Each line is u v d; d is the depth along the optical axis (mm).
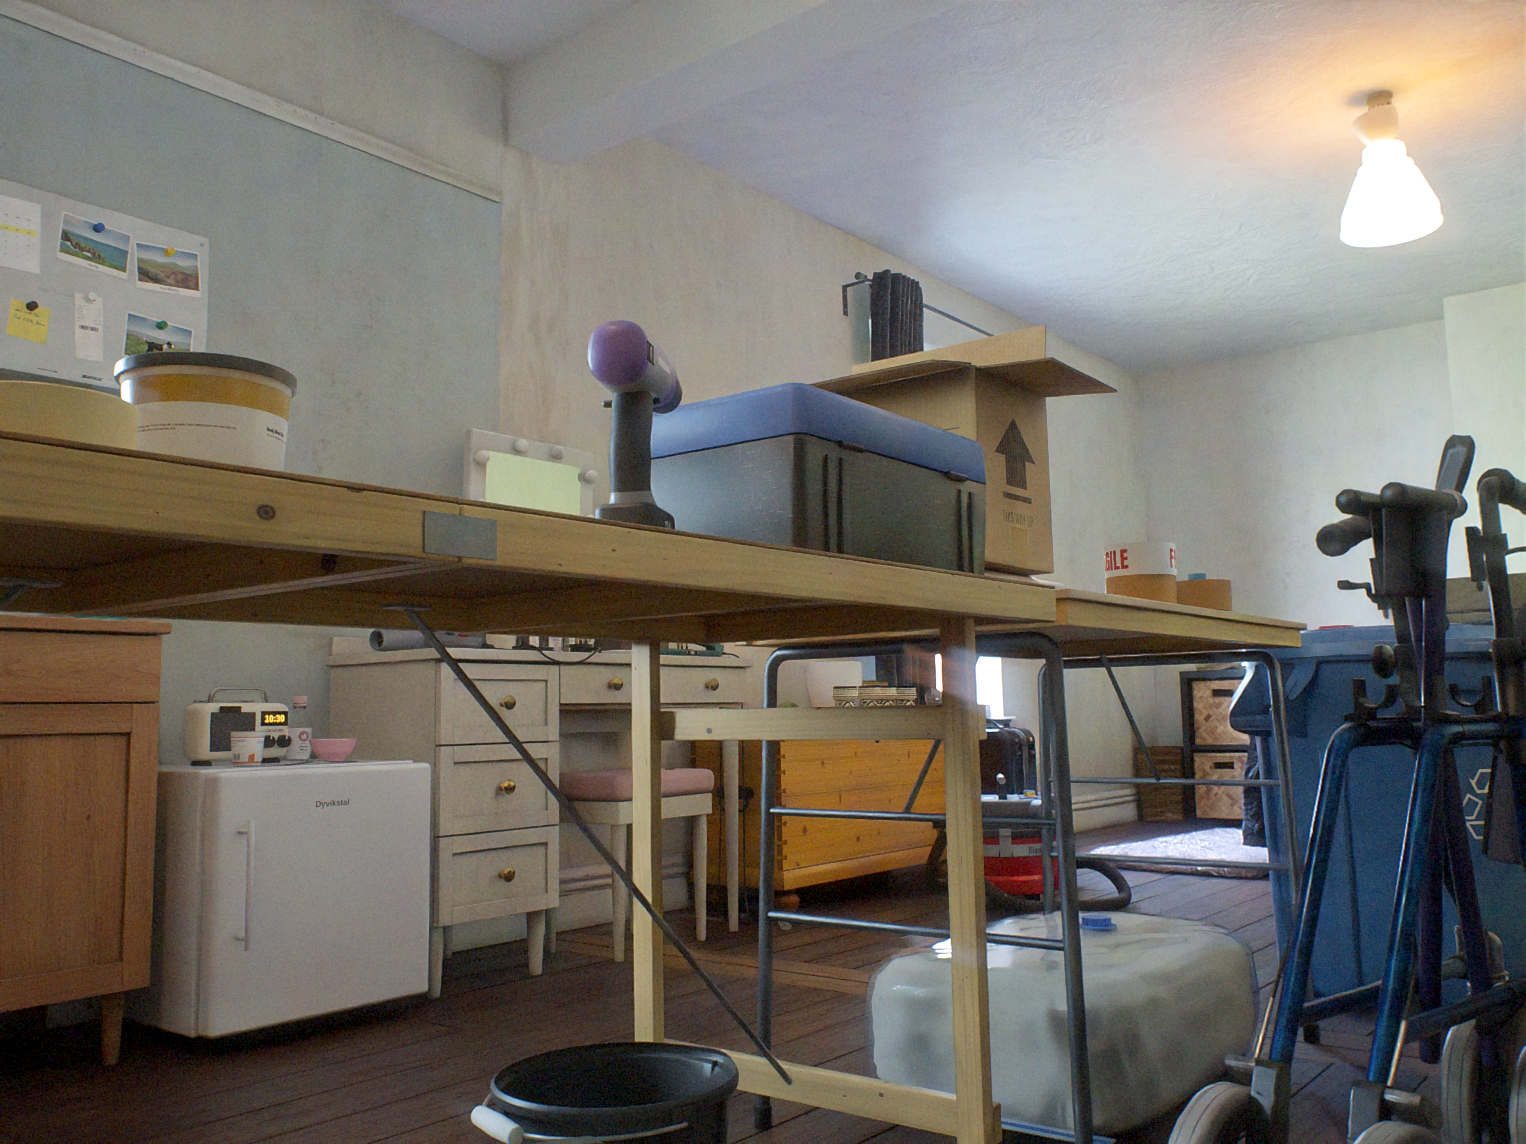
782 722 1588
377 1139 1820
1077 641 2581
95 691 2233
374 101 3333
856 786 4065
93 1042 2406
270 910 2347
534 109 3619
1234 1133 1322
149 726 2301
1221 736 6388
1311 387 6687
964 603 1370
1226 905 3810
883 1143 1767
